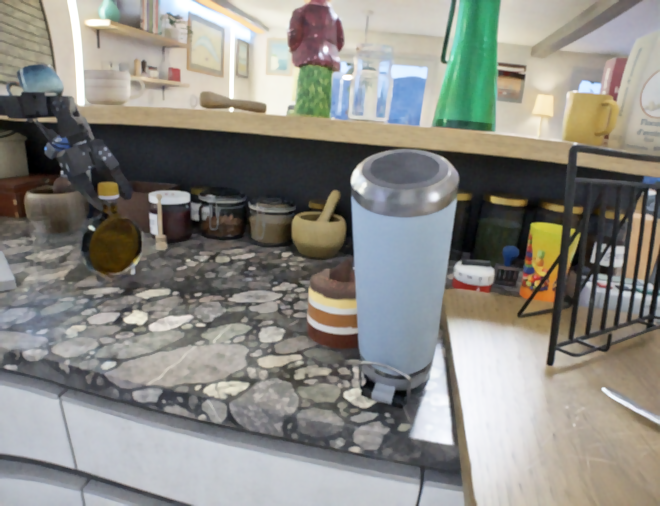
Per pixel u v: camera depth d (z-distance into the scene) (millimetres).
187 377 424
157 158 1017
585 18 3048
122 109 831
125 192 627
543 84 4711
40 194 799
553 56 4588
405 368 385
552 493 284
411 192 272
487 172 881
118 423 455
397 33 4843
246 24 4639
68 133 540
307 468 420
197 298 604
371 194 282
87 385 425
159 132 994
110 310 547
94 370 418
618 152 446
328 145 927
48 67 995
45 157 1079
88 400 463
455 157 884
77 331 487
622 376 441
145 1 2786
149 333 500
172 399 406
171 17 3472
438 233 295
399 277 314
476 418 364
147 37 2986
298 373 445
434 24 4211
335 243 805
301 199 979
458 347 483
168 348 472
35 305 537
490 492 285
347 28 4812
